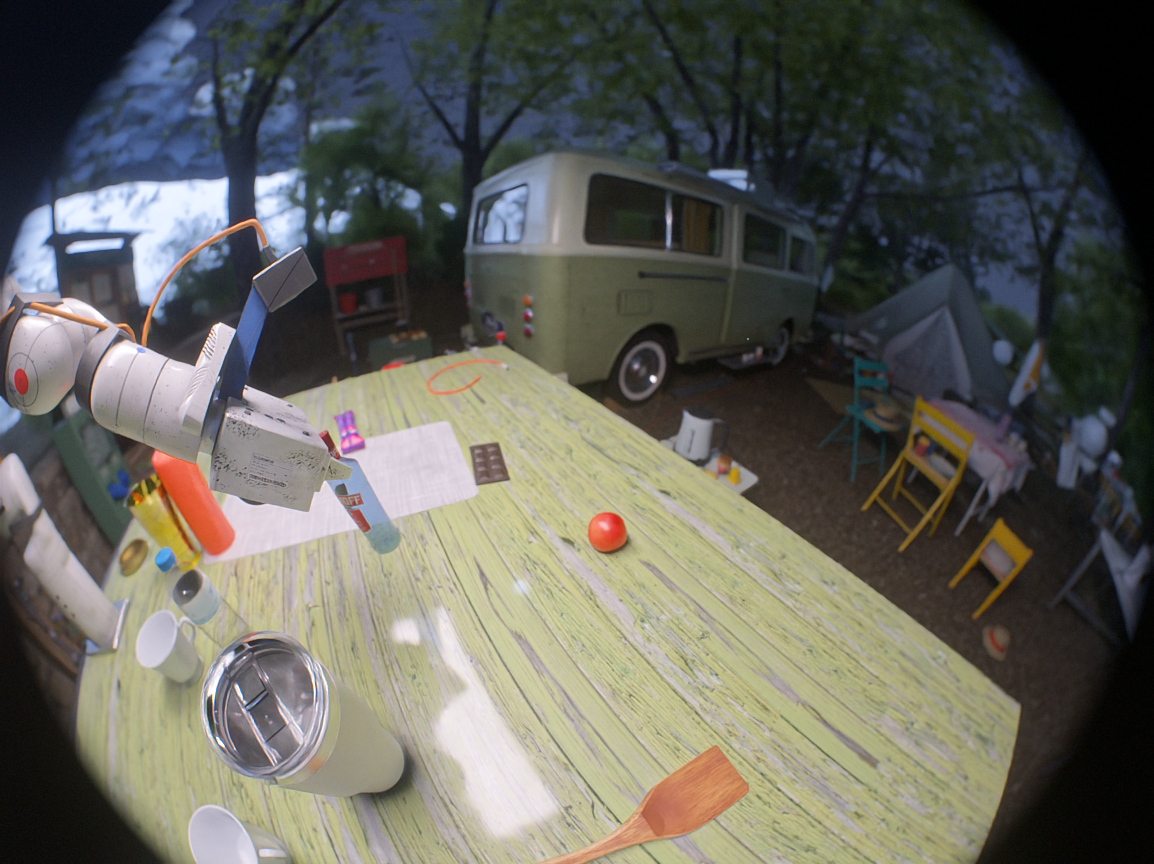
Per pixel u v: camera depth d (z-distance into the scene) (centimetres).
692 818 17.8
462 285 552.6
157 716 11.8
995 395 272.7
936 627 95.6
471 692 29.8
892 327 408.9
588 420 81.4
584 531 51.7
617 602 41.0
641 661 33.9
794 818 15.4
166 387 13.2
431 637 35.0
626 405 276.0
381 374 105.7
